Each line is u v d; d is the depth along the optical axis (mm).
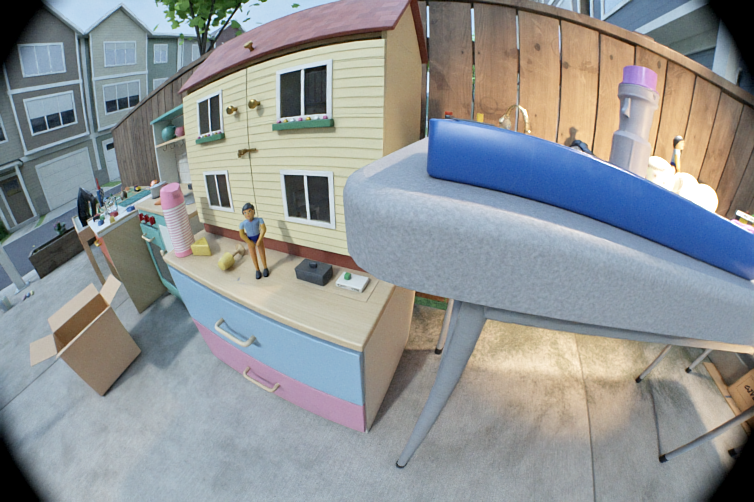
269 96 369
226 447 497
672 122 332
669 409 374
